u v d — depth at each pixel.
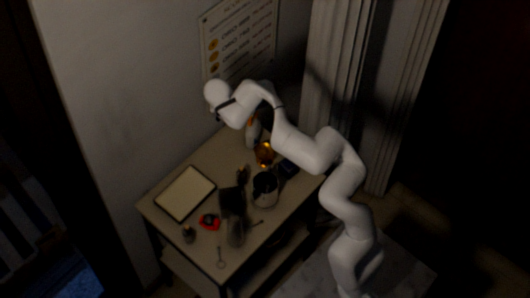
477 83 2.500
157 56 1.774
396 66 2.532
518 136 2.540
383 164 2.966
